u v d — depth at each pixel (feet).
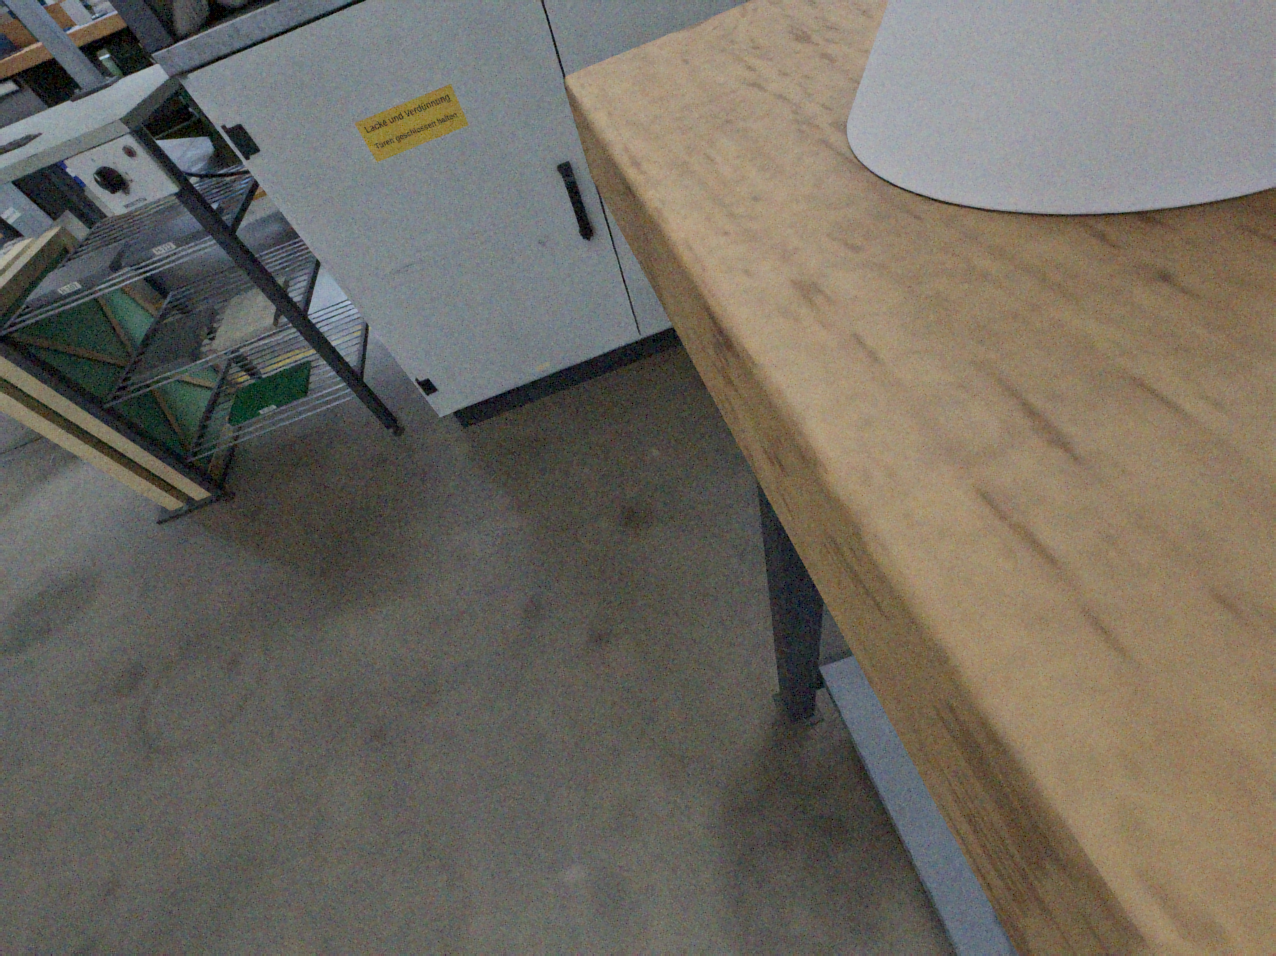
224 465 5.270
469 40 2.691
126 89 3.594
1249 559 0.176
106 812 3.394
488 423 4.710
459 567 3.847
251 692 3.658
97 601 4.607
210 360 5.653
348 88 2.707
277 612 4.025
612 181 0.563
